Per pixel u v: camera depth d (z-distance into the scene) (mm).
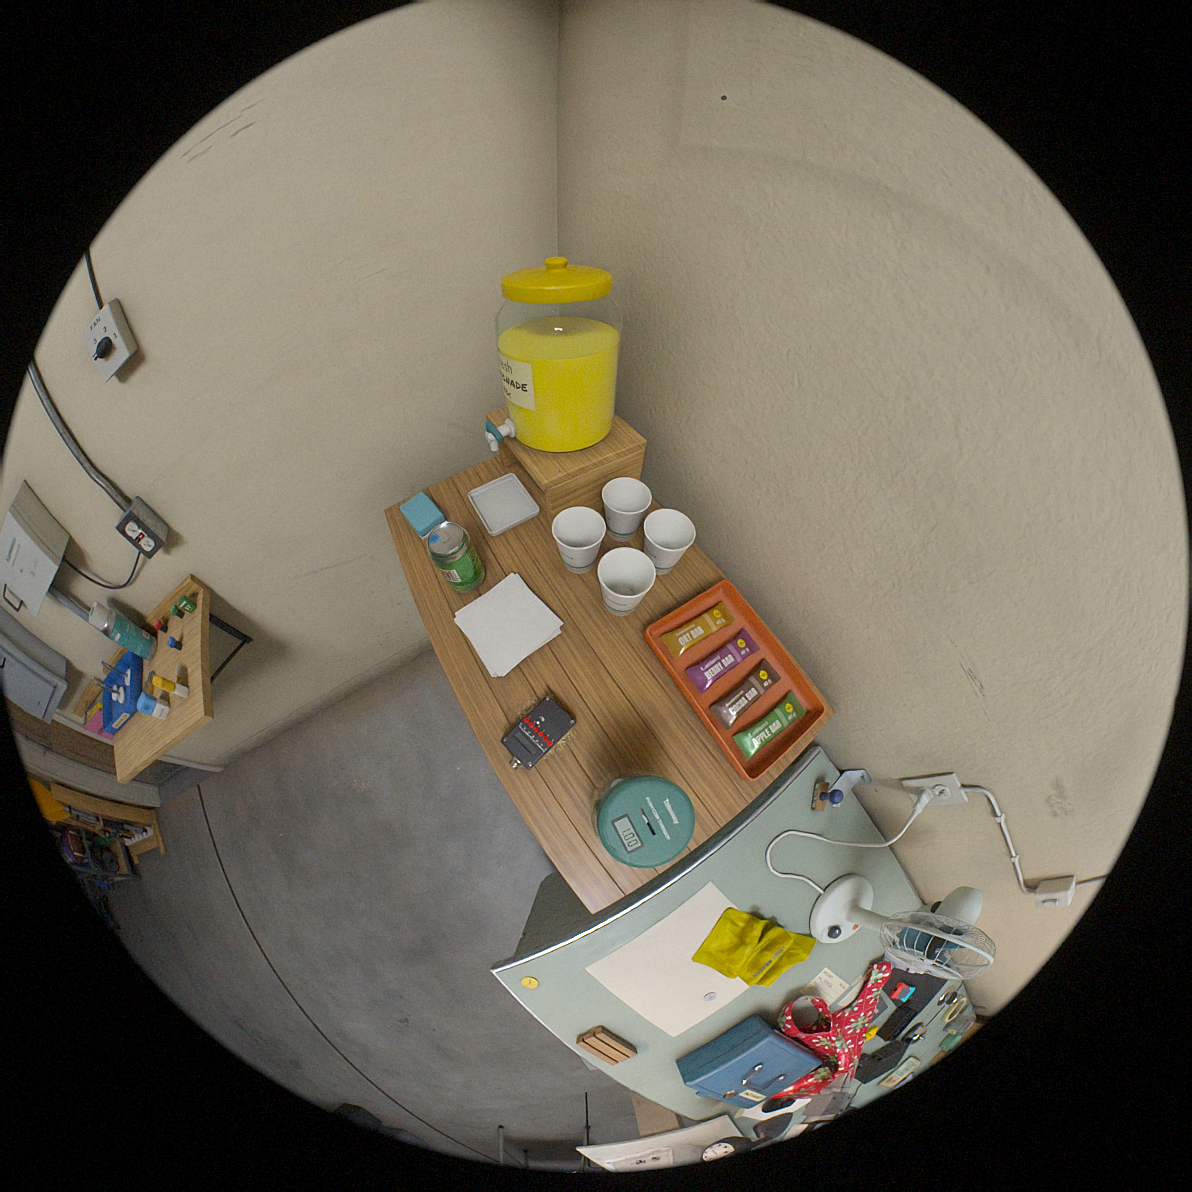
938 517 231
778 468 394
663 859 256
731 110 118
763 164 157
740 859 428
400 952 700
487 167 294
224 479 421
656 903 396
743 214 220
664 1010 272
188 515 394
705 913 380
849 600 379
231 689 754
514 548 604
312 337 376
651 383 515
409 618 1123
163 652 402
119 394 147
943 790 277
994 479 162
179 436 298
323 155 140
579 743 447
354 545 762
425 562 586
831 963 277
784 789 487
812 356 273
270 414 417
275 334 327
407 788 1078
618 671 500
